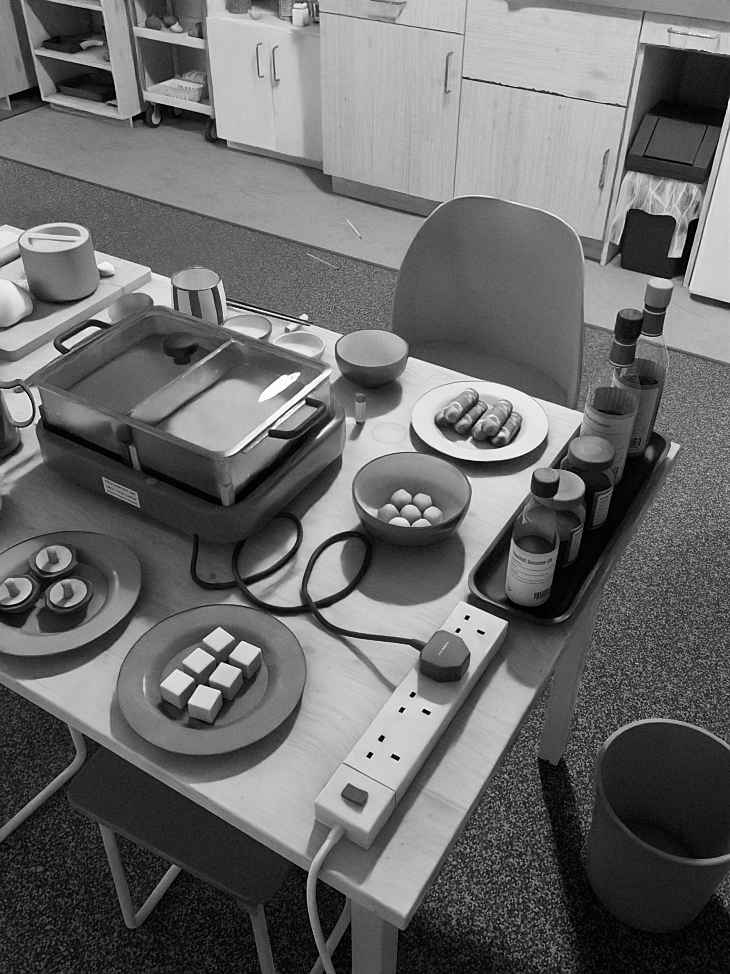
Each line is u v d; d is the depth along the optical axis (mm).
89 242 1579
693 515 2326
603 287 3257
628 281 3293
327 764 921
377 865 840
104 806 1206
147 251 3459
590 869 1571
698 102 3424
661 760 1576
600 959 1494
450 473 1197
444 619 1070
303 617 1071
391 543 1124
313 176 4033
